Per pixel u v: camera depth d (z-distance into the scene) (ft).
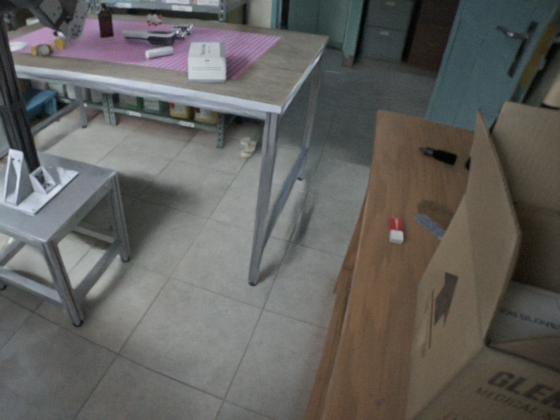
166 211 6.363
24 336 4.462
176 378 4.055
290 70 4.208
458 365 1.047
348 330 1.700
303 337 4.422
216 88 3.786
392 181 2.635
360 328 1.704
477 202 1.229
